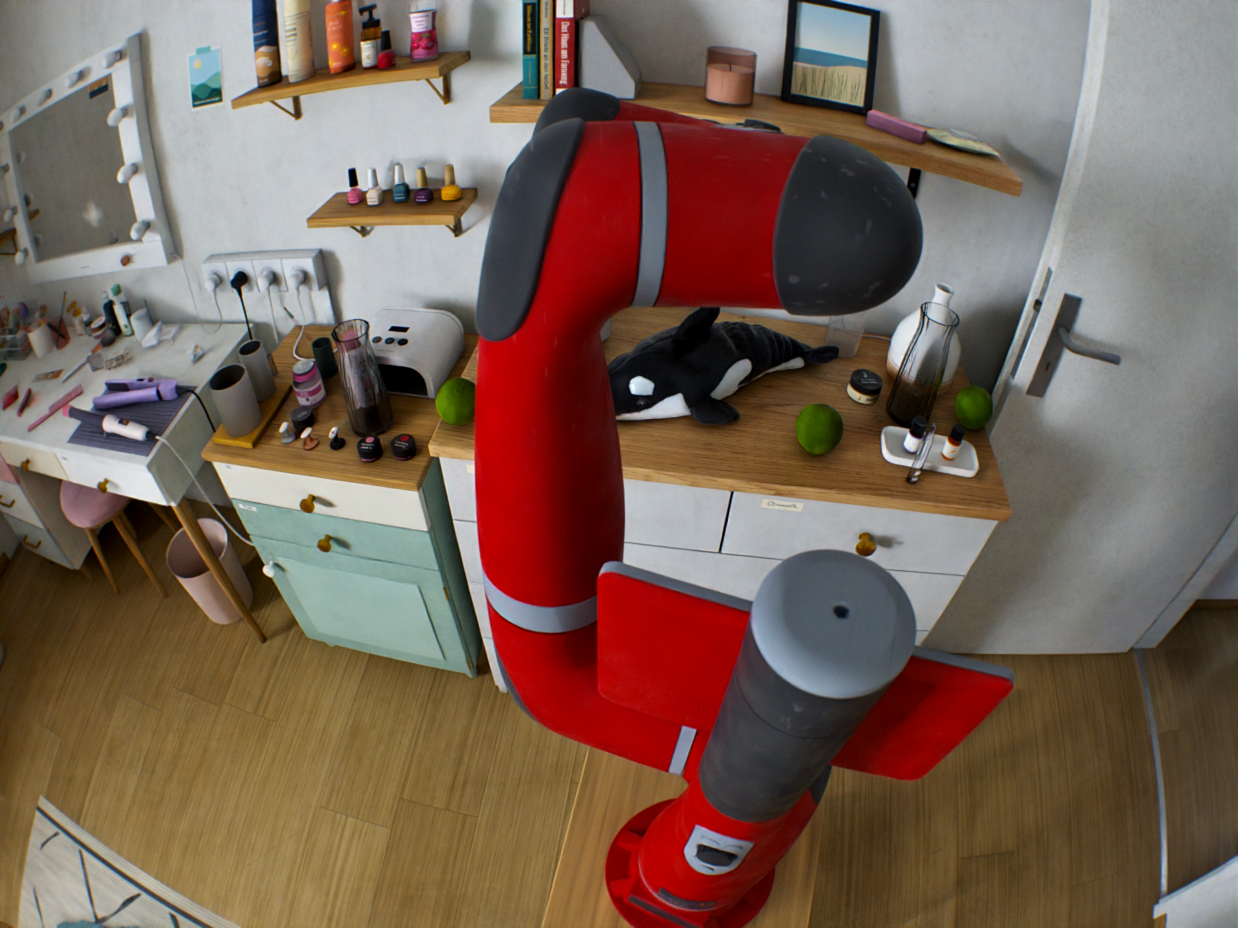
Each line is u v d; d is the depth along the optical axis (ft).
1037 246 3.521
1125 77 2.079
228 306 4.731
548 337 1.124
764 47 3.053
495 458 1.334
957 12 2.616
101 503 4.709
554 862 4.379
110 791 4.123
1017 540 4.493
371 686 5.346
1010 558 4.639
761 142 1.048
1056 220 2.883
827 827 4.560
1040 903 3.746
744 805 1.342
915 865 4.239
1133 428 3.590
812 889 2.331
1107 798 4.337
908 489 3.200
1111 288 2.974
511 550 1.474
